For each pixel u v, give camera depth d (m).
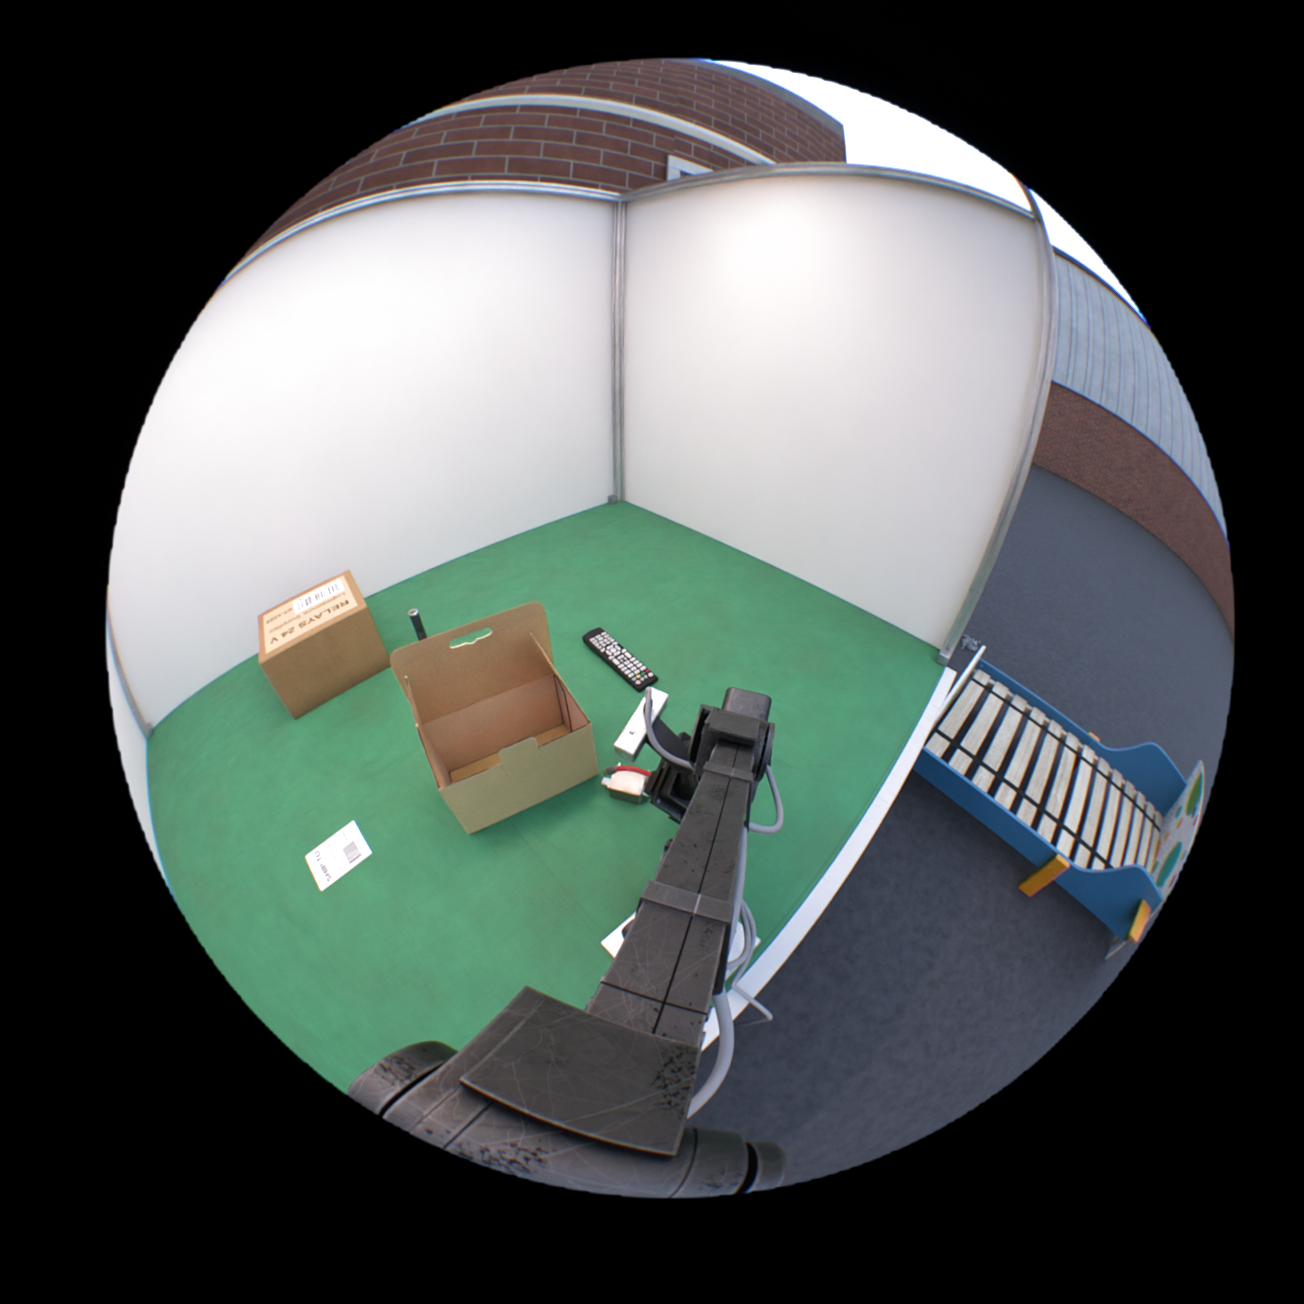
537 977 0.420
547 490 1.355
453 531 1.174
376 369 0.792
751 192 0.714
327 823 0.538
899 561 0.949
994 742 1.368
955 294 0.576
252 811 0.509
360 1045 0.267
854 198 0.579
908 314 0.669
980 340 0.593
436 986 0.384
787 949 0.463
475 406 1.039
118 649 0.347
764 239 0.777
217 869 0.381
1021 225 0.347
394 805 0.589
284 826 0.510
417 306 0.776
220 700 0.690
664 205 0.876
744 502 1.210
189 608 0.623
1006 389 0.605
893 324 0.703
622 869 0.551
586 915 0.494
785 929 0.486
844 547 1.044
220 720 0.645
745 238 0.804
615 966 0.108
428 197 0.590
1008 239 0.405
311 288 0.539
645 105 0.709
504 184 0.684
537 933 0.468
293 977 0.307
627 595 1.085
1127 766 1.117
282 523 0.781
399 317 0.760
